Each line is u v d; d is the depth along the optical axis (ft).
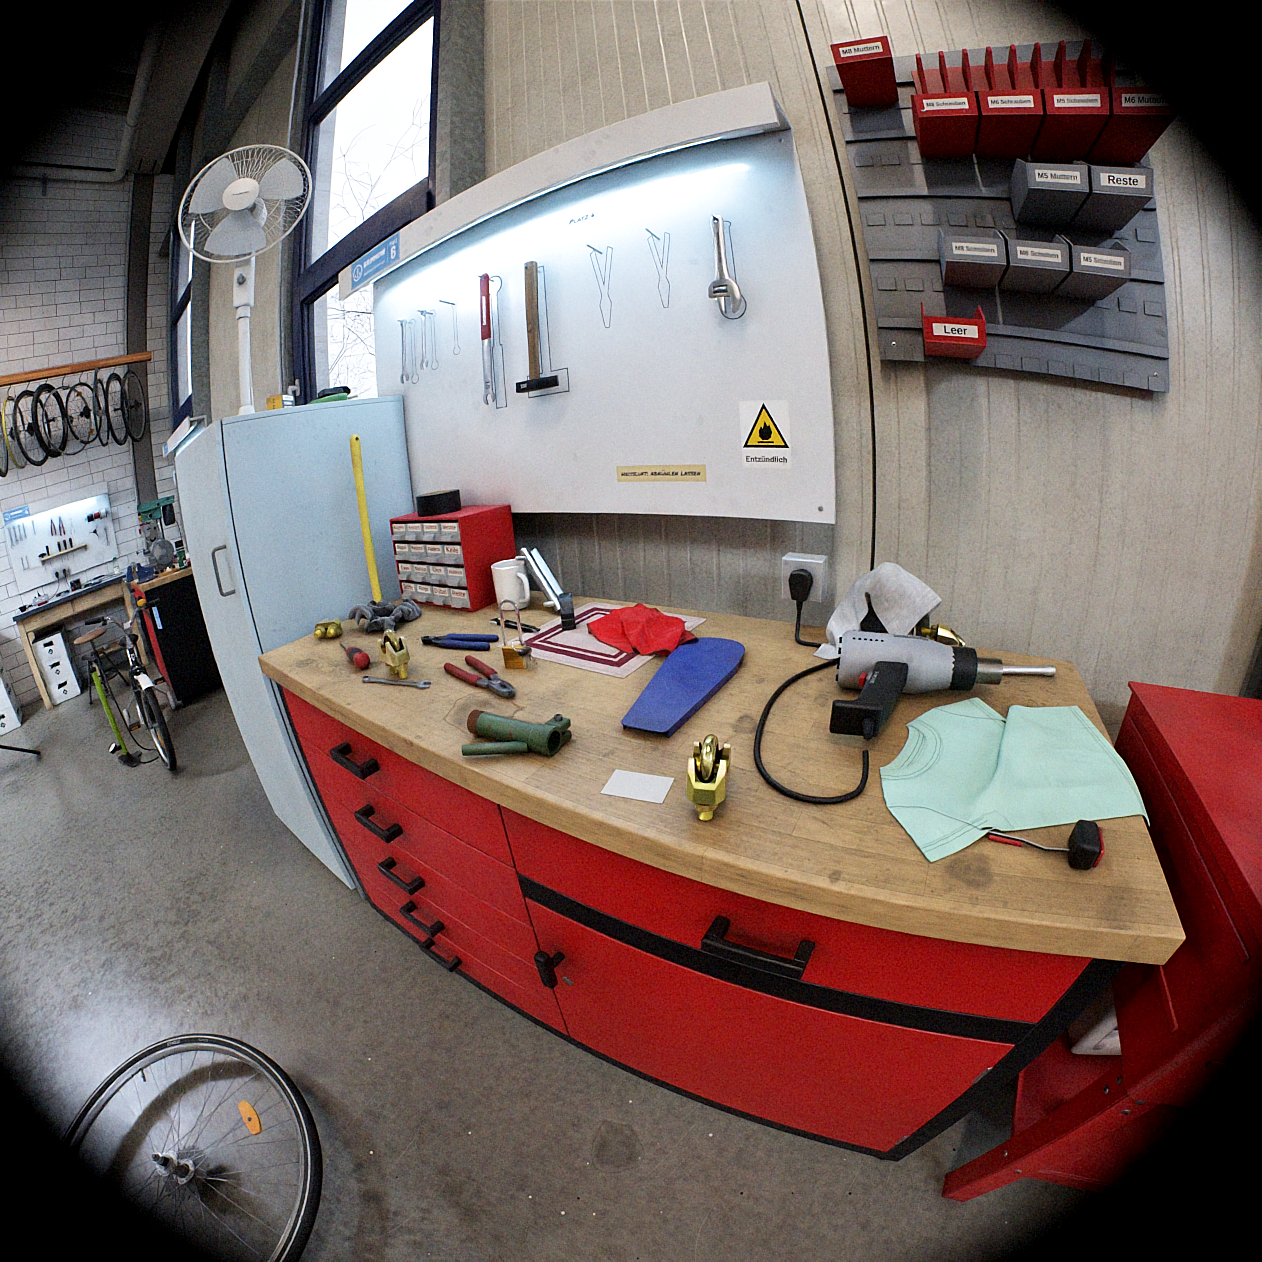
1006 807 1.291
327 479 3.776
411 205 3.632
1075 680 1.941
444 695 2.517
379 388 4.418
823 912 1.241
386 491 4.306
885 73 1.491
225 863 4.572
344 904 4.289
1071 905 0.867
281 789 4.460
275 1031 2.699
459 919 2.813
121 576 10.033
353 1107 2.222
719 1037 1.848
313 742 3.163
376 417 4.062
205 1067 2.158
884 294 2.413
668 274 2.694
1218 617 1.718
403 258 3.229
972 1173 1.224
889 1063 1.356
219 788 6.001
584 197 2.738
